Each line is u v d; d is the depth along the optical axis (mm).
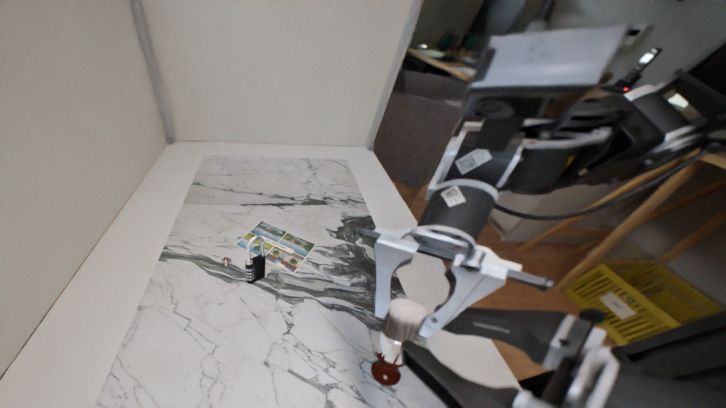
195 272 450
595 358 149
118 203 565
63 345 354
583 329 177
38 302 373
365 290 431
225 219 557
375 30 625
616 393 130
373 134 803
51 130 385
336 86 718
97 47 481
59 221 406
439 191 244
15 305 339
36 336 362
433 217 237
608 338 1183
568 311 1282
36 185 363
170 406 304
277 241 510
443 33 2606
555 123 224
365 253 493
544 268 1486
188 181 667
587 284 1262
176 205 591
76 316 386
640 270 1250
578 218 1288
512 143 216
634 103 260
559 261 1529
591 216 1474
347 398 314
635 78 1324
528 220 1512
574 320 184
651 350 268
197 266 460
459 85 1542
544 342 176
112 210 544
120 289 422
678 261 1240
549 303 1314
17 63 330
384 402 312
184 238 512
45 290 384
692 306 1188
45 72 372
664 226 1288
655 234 1317
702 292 1162
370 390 321
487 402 157
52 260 395
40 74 364
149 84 691
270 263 469
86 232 468
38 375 326
